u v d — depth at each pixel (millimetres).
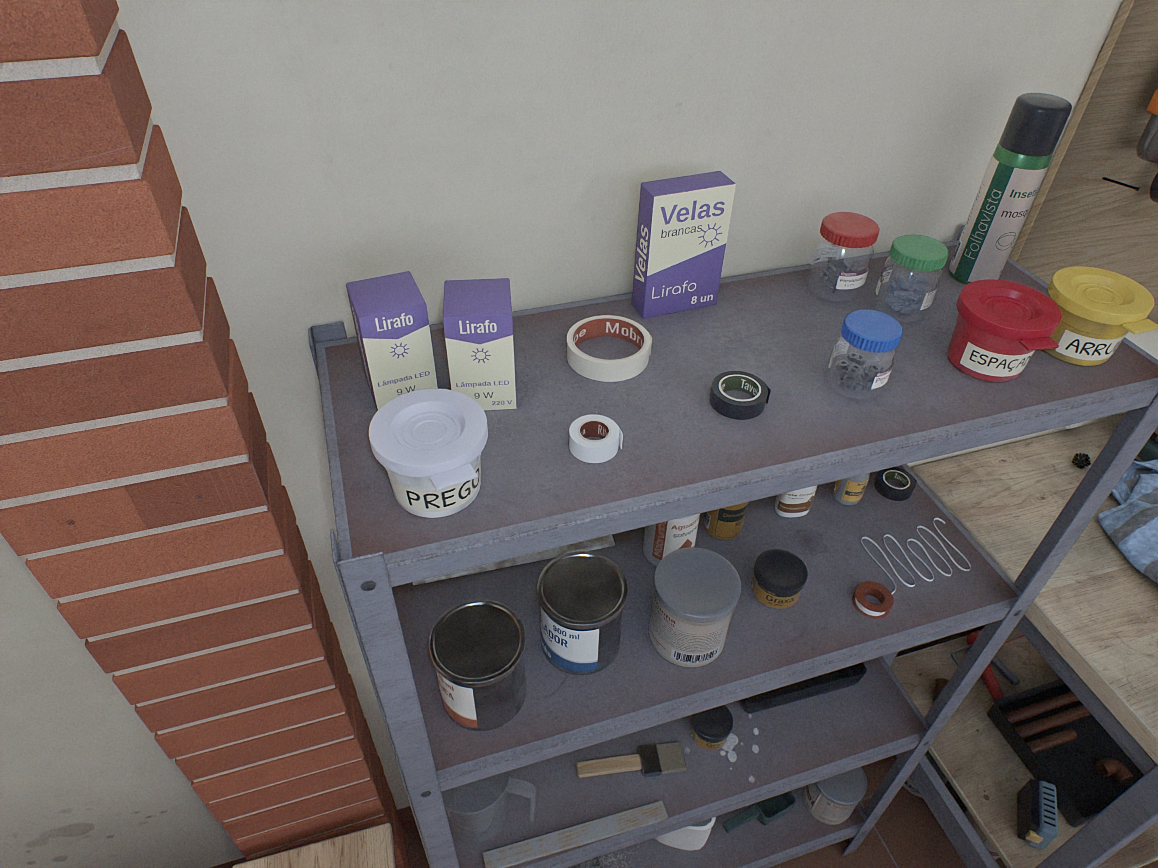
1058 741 1640
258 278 780
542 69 732
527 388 784
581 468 700
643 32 738
